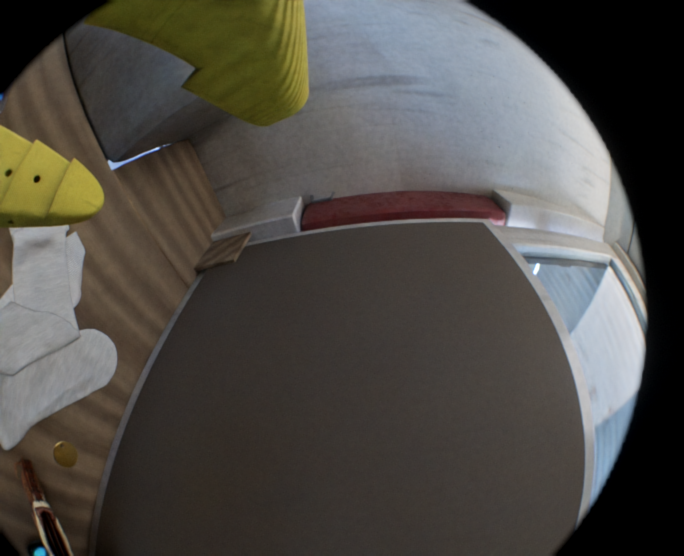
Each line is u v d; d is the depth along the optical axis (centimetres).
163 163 31.5
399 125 29.1
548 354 10.9
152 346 31.2
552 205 19.7
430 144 29.5
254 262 36.5
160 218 32.8
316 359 20.7
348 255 30.1
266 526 11.5
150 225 30.8
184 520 12.5
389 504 10.5
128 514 12.8
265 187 46.3
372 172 38.8
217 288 34.7
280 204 46.3
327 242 34.0
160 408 21.9
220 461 16.2
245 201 49.8
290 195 47.0
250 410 19.1
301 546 9.9
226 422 18.8
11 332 9.5
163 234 33.8
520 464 7.3
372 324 21.3
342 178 41.5
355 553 8.5
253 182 45.7
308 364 20.6
